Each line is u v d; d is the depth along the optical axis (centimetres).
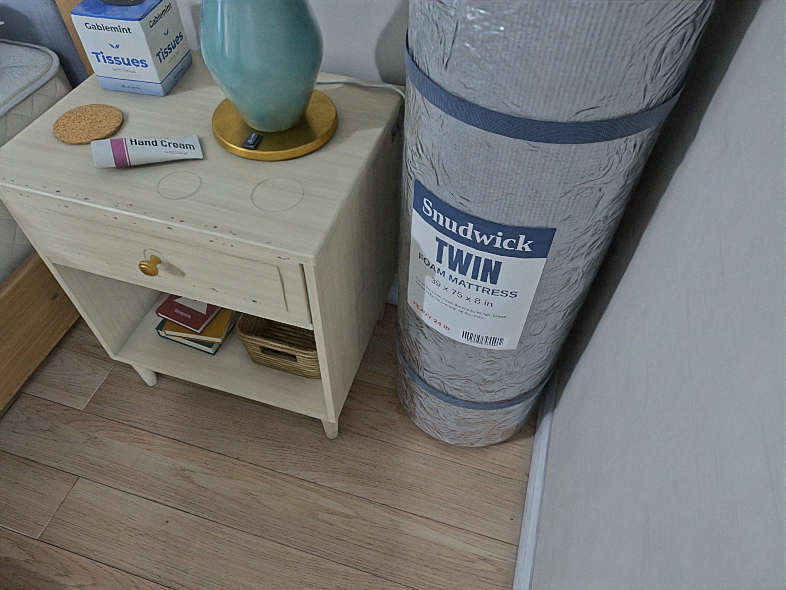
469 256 72.3
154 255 79.6
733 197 46.2
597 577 57.8
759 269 38.6
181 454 116.0
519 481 113.4
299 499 110.4
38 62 98.9
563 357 115.4
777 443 31.4
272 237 69.9
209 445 117.3
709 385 42.1
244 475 113.4
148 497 110.2
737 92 51.3
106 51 85.2
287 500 110.3
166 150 77.6
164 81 88.9
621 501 56.1
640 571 46.7
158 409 122.4
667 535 43.1
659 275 61.8
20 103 93.9
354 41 92.7
